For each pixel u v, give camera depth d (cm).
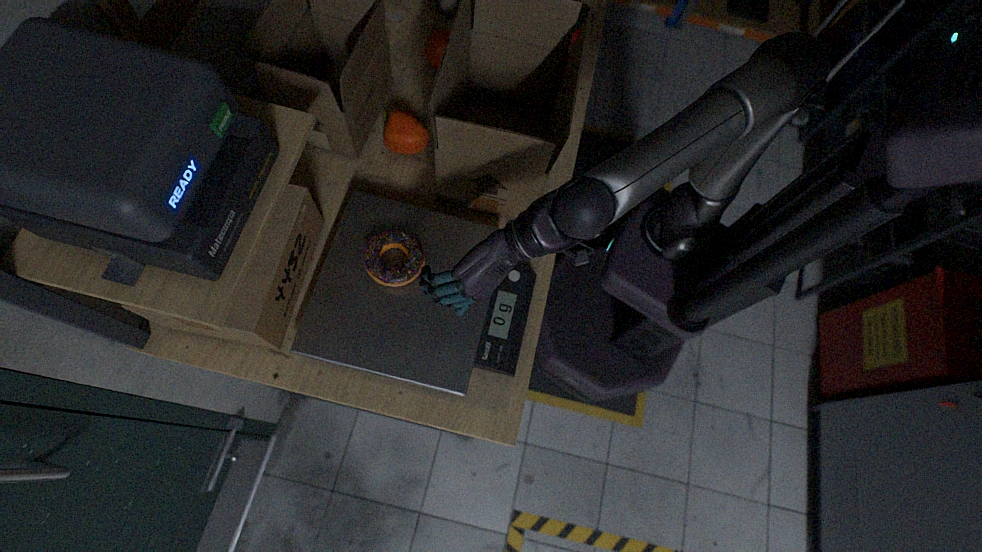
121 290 55.7
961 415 122.6
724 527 162.5
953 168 41.1
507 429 80.6
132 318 80.9
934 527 122.1
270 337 76.2
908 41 168.6
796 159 218.1
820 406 173.9
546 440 166.2
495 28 85.6
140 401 88.0
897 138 41.7
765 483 168.7
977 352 135.9
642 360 150.6
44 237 55.3
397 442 161.3
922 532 124.8
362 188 92.9
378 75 92.1
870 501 141.9
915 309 148.5
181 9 73.3
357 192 86.7
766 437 174.1
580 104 105.0
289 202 77.4
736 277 79.5
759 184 211.4
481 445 163.6
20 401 64.0
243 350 80.6
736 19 230.1
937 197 199.1
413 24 107.9
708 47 236.3
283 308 79.0
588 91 106.4
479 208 92.4
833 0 228.4
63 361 69.4
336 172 93.5
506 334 81.8
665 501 163.4
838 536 149.9
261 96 97.6
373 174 94.2
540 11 81.2
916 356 144.1
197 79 47.3
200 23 79.2
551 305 155.2
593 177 57.4
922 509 126.3
